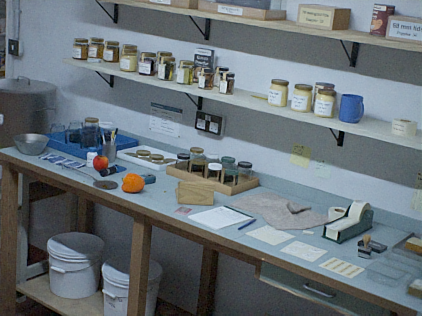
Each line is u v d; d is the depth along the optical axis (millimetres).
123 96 3441
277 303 3071
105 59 3327
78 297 3310
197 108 3156
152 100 3328
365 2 2594
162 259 3463
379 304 2079
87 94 3597
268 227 2527
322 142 2802
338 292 2207
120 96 3454
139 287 2761
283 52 2844
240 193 2879
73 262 3238
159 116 3313
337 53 2698
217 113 3103
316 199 2843
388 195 2666
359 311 2172
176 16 3155
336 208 2673
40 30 3739
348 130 2465
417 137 2400
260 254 2319
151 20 3250
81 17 3531
